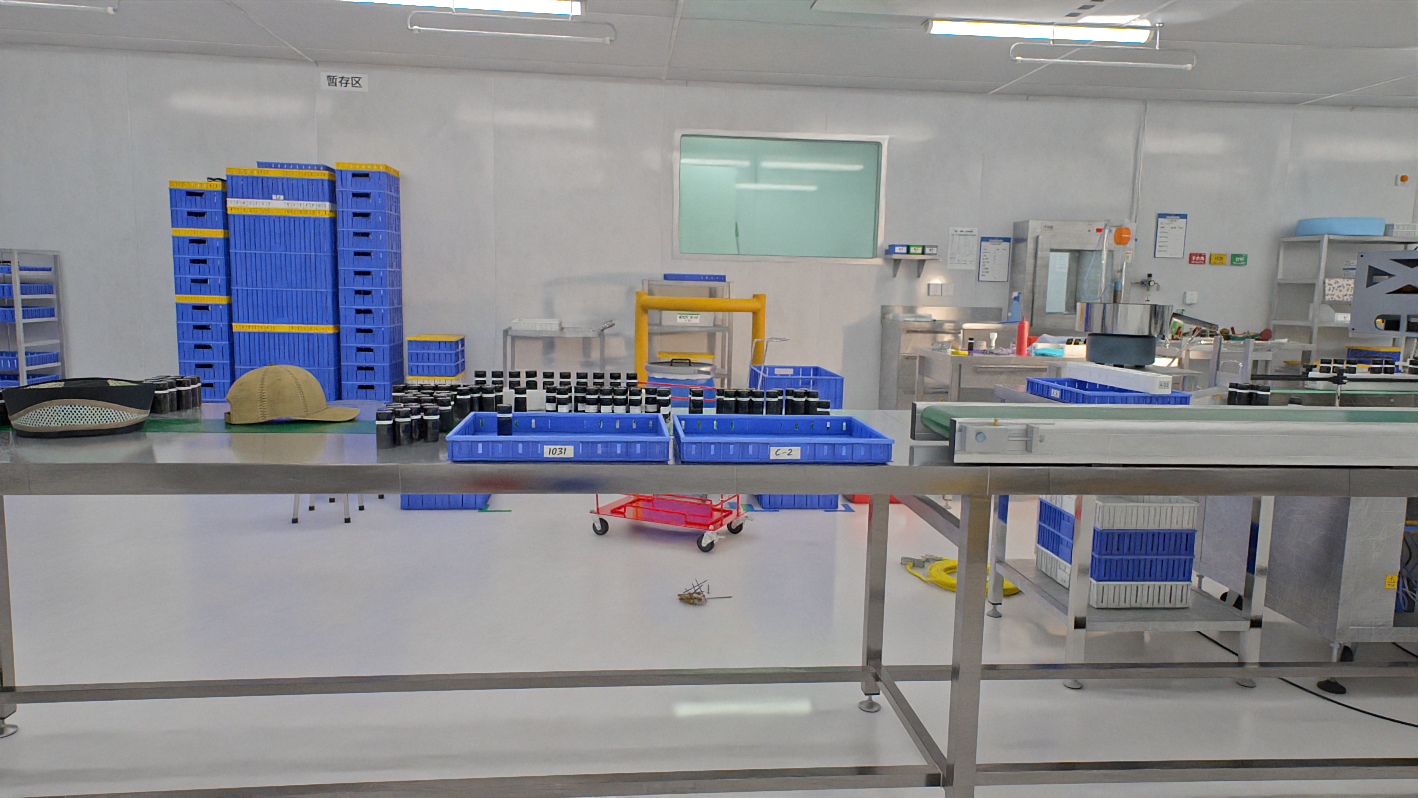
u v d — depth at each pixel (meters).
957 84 6.240
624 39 5.269
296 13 4.955
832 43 5.248
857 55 5.510
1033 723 2.453
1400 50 5.239
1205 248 6.849
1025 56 5.458
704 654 2.838
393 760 2.189
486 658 2.773
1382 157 6.891
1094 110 6.636
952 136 6.561
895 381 6.335
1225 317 6.933
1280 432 1.777
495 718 2.402
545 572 3.584
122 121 6.026
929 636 3.032
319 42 5.562
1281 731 2.459
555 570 3.611
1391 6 4.444
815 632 3.039
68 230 6.077
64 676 2.611
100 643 2.838
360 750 2.232
